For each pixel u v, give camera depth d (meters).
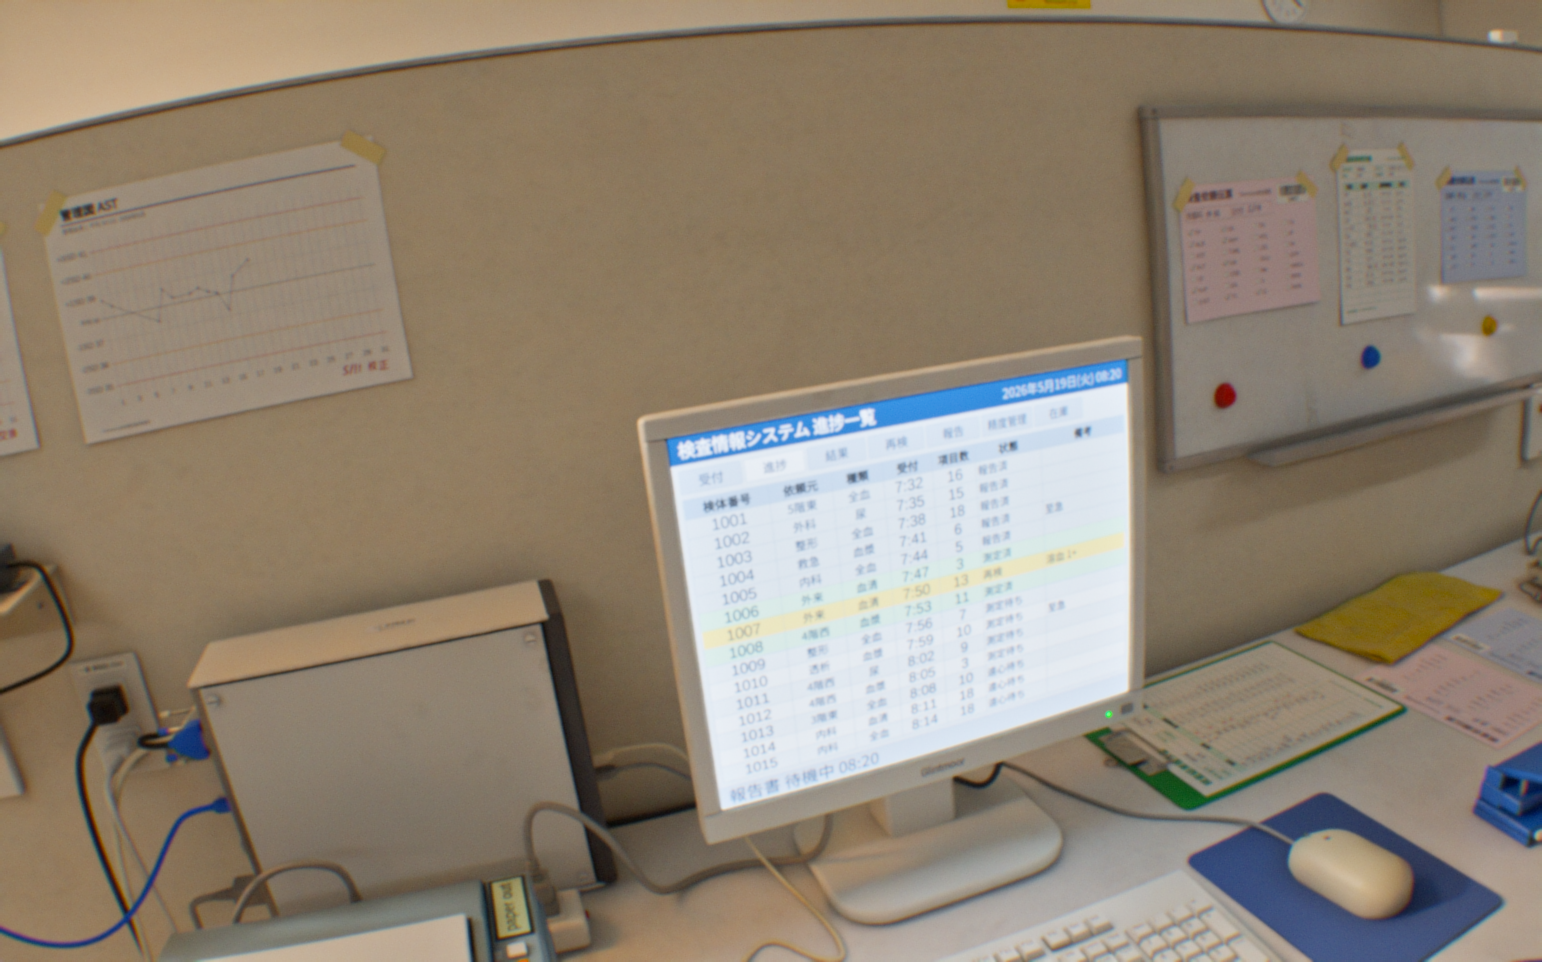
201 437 0.824
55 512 0.796
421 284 0.853
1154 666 1.178
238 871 0.911
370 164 0.818
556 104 0.853
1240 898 0.756
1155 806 0.906
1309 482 1.194
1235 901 0.756
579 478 0.930
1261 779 0.912
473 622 0.823
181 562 0.839
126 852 0.873
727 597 0.752
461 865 0.850
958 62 0.947
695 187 0.903
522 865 0.866
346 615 0.894
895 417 0.759
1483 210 1.185
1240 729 1.001
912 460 0.771
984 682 0.836
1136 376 0.811
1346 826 0.813
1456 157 1.152
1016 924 0.782
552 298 0.889
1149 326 1.073
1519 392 1.209
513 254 0.871
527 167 0.858
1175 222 1.040
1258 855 0.803
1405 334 1.180
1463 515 1.311
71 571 0.810
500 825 0.852
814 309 0.960
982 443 0.785
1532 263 1.240
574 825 0.872
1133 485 0.834
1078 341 1.050
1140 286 1.059
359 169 0.816
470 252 0.860
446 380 0.877
